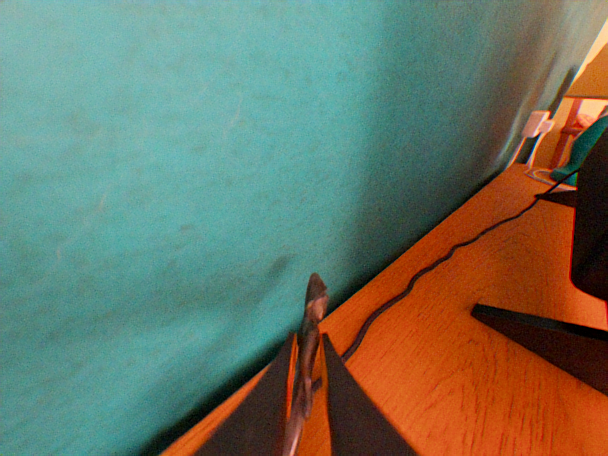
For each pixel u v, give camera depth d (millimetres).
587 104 1576
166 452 147
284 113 132
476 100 354
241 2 96
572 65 1133
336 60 142
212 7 90
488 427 168
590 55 1506
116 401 133
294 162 152
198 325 153
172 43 86
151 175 99
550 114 1438
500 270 324
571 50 877
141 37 80
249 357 211
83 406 121
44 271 88
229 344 183
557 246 388
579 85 610
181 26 86
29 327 92
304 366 113
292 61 122
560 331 199
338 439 67
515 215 465
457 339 228
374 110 188
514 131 733
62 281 93
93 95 78
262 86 117
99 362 117
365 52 155
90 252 96
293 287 214
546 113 816
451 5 202
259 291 182
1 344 88
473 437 162
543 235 418
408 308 257
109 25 74
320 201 189
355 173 207
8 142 70
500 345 225
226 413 166
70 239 89
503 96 457
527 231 427
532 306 270
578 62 1293
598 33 1421
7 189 74
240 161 125
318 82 139
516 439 163
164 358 145
